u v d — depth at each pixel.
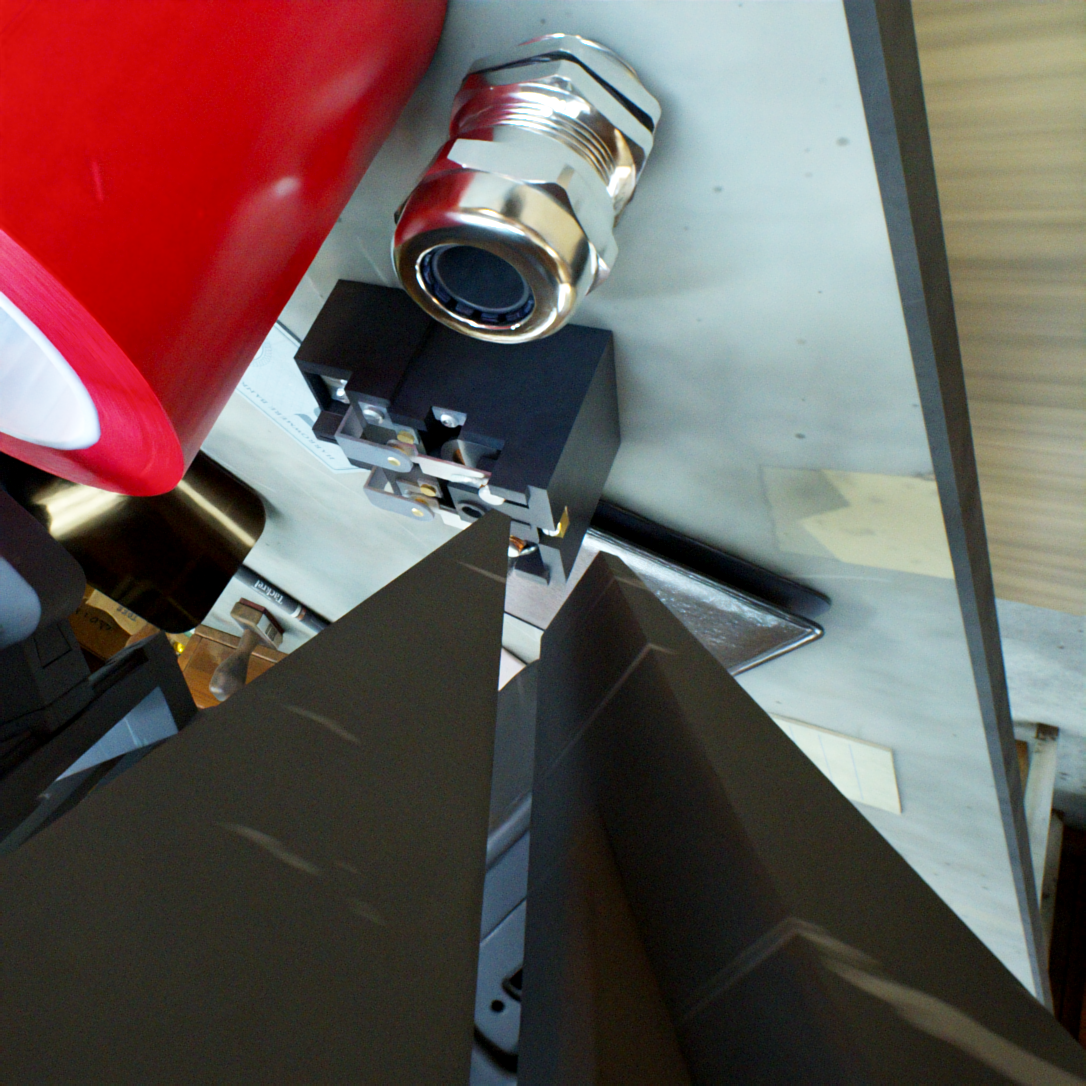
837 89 0.144
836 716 0.356
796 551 0.267
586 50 0.151
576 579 0.332
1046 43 0.256
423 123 0.194
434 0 0.157
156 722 0.205
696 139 0.165
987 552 0.253
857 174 0.155
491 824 0.110
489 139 0.147
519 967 0.112
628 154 0.153
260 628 0.707
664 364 0.223
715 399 0.225
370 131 0.153
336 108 0.137
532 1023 0.054
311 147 0.133
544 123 0.149
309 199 0.138
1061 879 2.146
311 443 0.373
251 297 0.132
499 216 0.139
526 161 0.142
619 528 0.304
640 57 0.156
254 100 0.120
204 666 0.893
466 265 0.164
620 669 0.058
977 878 0.440
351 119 0.142
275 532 0.515
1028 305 0.329
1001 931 0.497
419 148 0.200
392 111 0.161
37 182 0.099
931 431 0.198
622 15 0.151
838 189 0.160
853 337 0.187
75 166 0.101
